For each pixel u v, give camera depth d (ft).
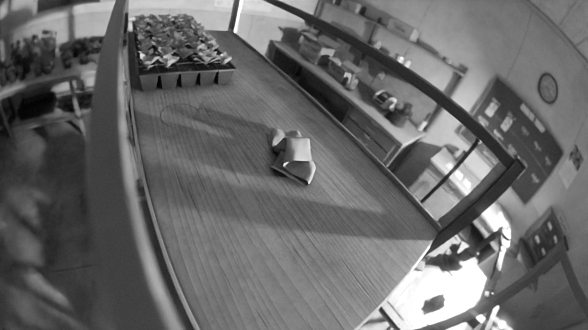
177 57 1.814
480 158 6.217
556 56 2.652
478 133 1.127
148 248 0.254
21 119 5.120
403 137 7.024
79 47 5.918
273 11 10.465
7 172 4.198
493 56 5.172
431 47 7.151
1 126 4.690
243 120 1.797
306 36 9.885
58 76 5.002
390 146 7.132
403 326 2.296
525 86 4.295
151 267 0.214
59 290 2.968
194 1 8.215
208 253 0.950
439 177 6.240
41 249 3.441
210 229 1.047
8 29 3.669
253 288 0.876
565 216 2.391
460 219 1.250
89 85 7.871
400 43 8.210
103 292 0.166
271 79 2.516
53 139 6.135
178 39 2.098
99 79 0.442
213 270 0.894
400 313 2.468
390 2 8.040
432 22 6.825
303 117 2.069
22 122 5.137
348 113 8.468
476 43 5.608
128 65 1.931
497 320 3.838
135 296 0.178
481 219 4.976
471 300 2.591
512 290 0.721
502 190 0.974
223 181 1.297
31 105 5.560
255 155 1.534
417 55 7.724
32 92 6.118
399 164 9.078
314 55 10.054
